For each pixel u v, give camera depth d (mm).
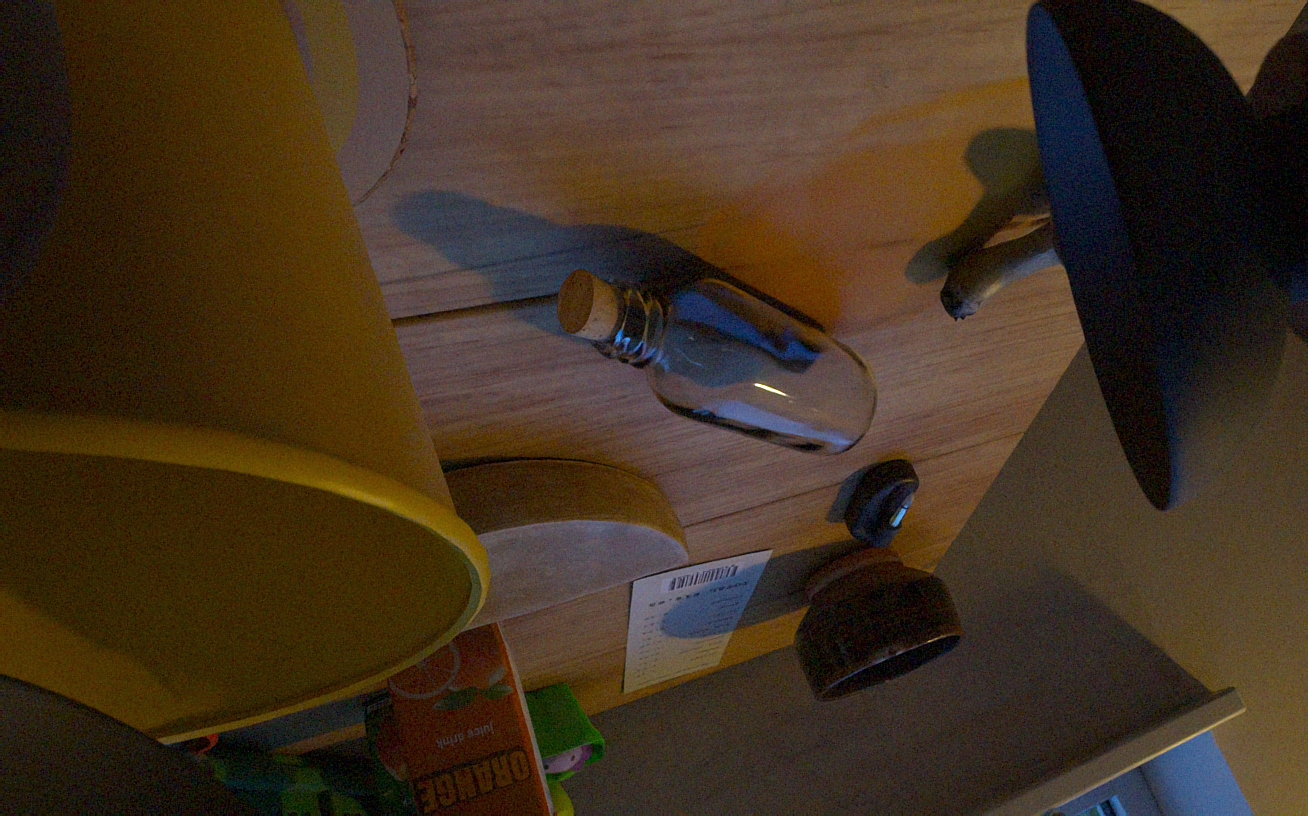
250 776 333
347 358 70
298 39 105
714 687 633
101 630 88
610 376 210
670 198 163
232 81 74
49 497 90
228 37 77
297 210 74
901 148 177
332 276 74
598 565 262
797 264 199
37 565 86
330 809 387
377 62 111
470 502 214
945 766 657
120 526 93
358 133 119
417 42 117
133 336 52
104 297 52
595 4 122
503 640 305
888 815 629
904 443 338
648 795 590
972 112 176
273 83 82
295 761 380
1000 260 216
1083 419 844
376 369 74
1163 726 680
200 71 70
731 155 159
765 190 172
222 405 55
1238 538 835
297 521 101
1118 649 744
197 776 65
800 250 194
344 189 92
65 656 85
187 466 99
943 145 181
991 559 747
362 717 375
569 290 156
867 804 629
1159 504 61
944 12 149
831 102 157
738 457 286
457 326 171
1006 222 220
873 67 154
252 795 340
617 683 516
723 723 624
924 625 427
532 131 137
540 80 129
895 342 256
